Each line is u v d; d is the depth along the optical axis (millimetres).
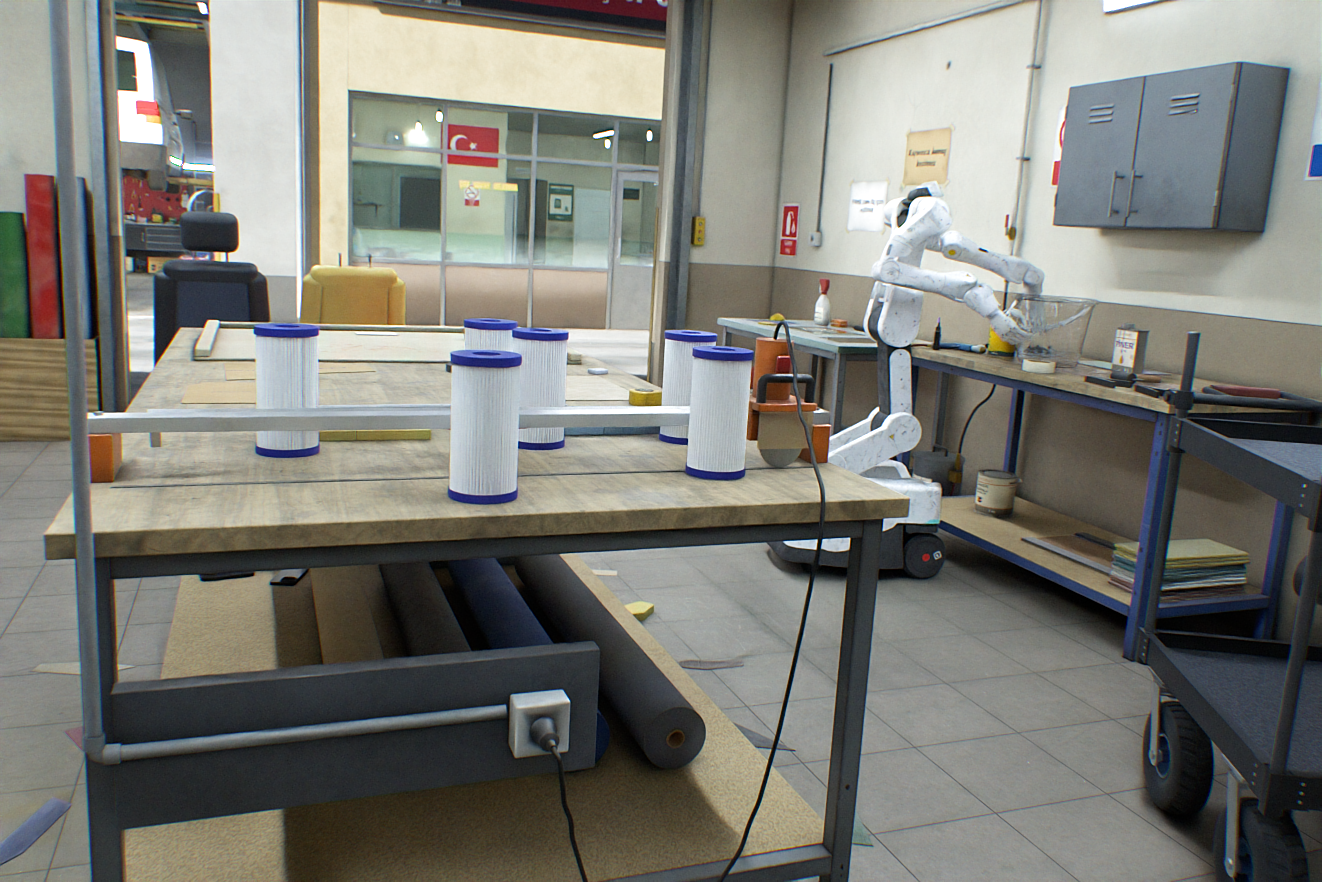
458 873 1821
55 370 5641
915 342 5470
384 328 3879
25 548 3929
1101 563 3871
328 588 2809
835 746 1926
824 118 6557
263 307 4673
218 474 1701
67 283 1274
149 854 1825
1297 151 3578
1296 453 2383
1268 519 3702
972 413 4893
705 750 2305
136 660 3020
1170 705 2495
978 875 2211
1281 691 2417
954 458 4980
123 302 5920
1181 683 2376
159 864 1799
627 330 13930
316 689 1500
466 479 1608
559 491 1716
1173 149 3766
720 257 7088
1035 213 4789
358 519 1493
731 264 7128
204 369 2796
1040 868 2248
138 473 1679
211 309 4604
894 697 3060
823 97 6565
